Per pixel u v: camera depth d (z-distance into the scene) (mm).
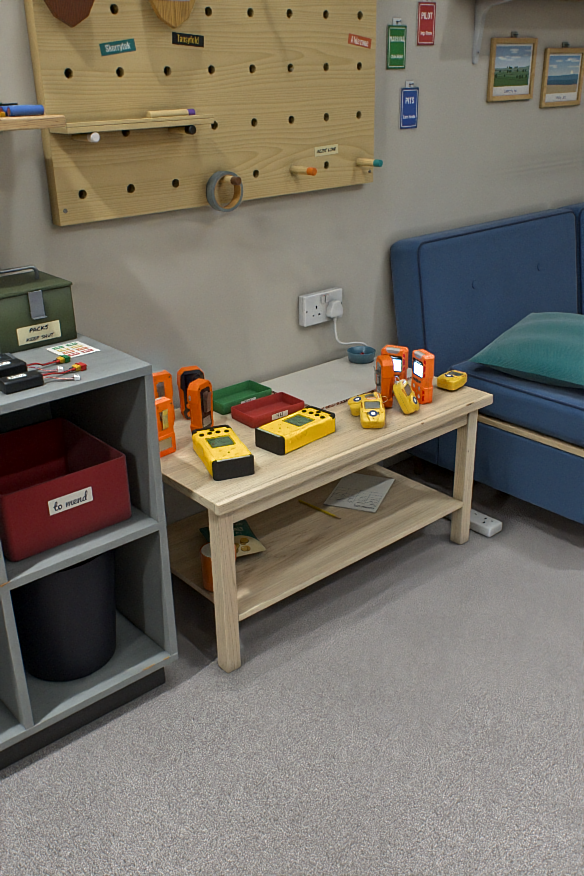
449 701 1802
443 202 2652
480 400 2186
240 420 2074
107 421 1740
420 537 2429
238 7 1933
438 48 2442
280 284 2310
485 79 2613
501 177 2806
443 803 1554
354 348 2494
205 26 1892
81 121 1769
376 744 1693
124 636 1888
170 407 1882
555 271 2906
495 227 2669
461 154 2642
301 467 1839
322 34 2109
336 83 2184
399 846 1471
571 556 2318
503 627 2034
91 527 1647
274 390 2258
